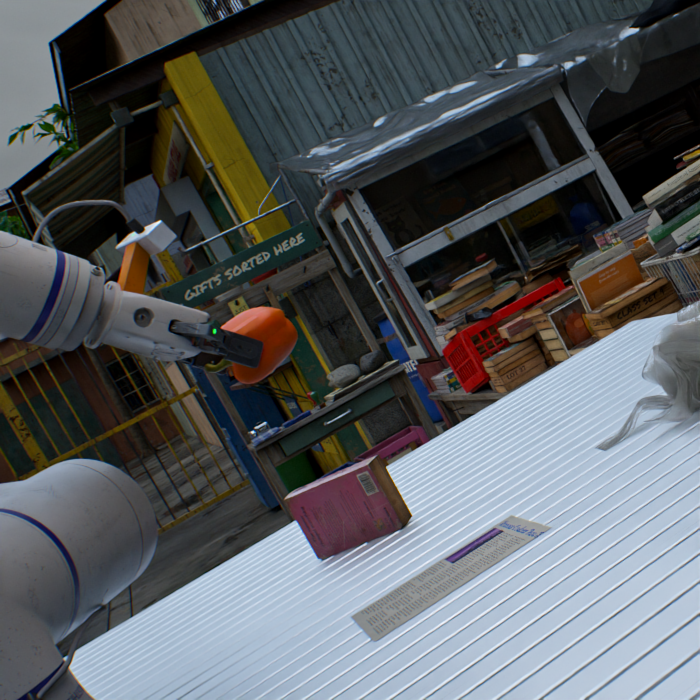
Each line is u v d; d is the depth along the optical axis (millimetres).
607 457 1423
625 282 3537
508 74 6443
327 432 4492
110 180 6949
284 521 7812
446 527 1483
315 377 6868
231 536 8332
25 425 9113
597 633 901
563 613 980
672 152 6538
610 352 2182
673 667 782
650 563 999
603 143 6368
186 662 1474
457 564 1287
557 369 2311
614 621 908
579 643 900
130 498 1280
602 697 789
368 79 6116
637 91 5967
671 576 939
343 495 1618
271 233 5723
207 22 11510
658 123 6110
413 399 4657
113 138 5971
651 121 6065
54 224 6837
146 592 7802
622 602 938
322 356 5903
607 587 987
